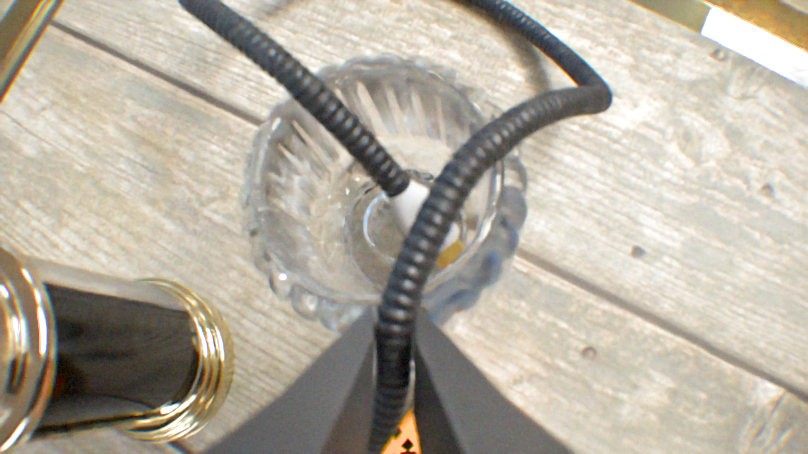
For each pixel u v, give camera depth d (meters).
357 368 0.097
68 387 0.128
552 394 0.194
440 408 0.089
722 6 0.225
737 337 0.189
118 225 0.227
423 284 0.113
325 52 0.230
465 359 0.101
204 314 0.204
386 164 0.143
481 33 0.224
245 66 0.234
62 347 0.126
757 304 0.191
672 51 0.213
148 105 0.236
